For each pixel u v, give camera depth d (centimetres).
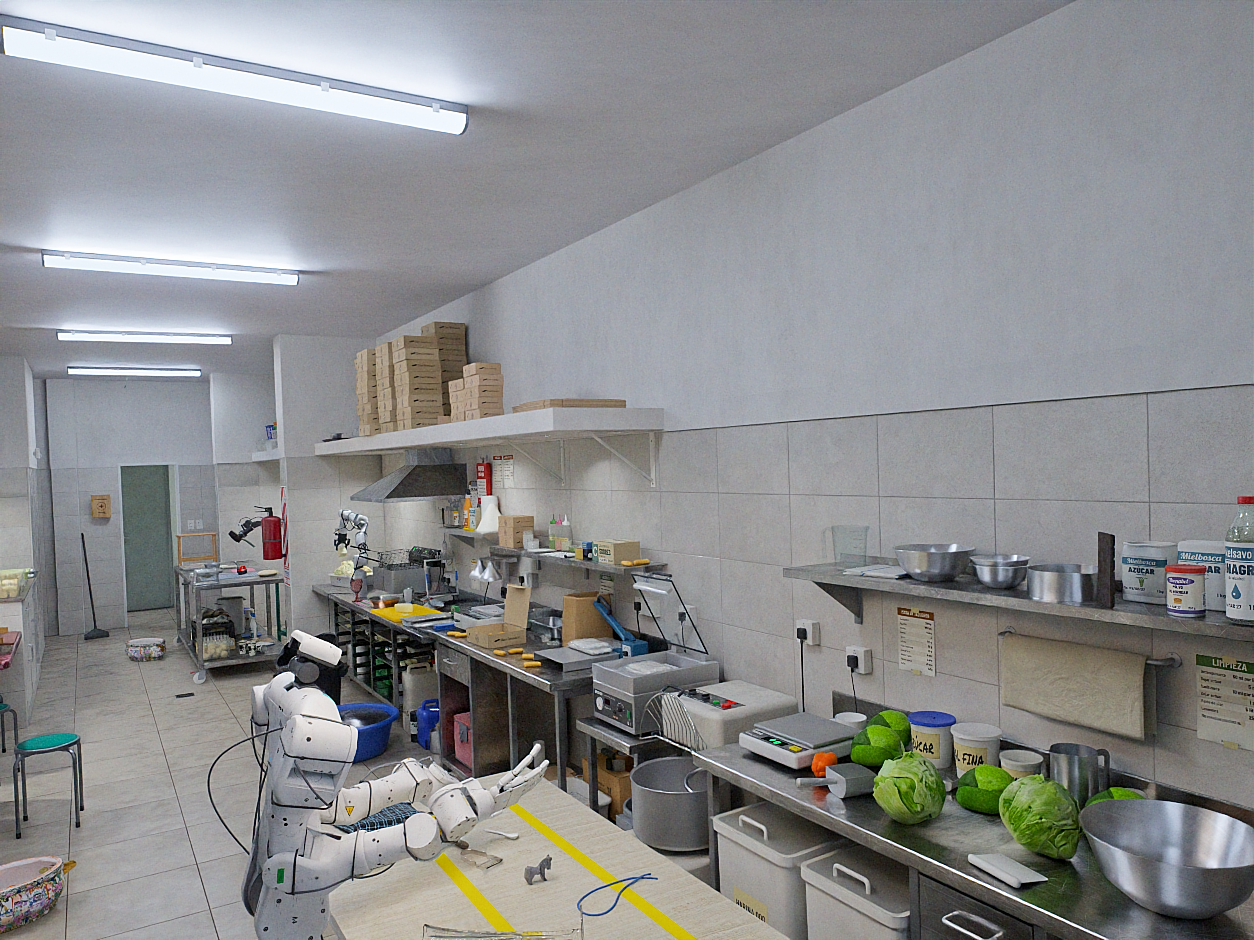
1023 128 250.0
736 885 277.2
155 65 242.8
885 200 293.5
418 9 228.8
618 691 359.5
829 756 260.9
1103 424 235.0
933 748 267.4
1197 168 211.9
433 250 483.3
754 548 360.2
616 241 439.8
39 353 825.7
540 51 254.3
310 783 183.3
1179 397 218.5
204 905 377.7
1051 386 246.0
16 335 719.5
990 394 262.6
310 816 201.3
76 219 403.8
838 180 311.0
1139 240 224.1
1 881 381.5
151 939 351.4
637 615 428.8
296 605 767.0
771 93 289.1
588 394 470.5
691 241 386.5
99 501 1062.8
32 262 480.6
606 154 341.4
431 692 606.9
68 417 1044.1
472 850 257.4
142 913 372.6
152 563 1226.6
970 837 219.5
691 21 239.8
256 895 200.5
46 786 530.9
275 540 762.8
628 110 299.2
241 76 254.0
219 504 1031.4
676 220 395.4
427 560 629.0
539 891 233.5
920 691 290.8
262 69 256.8
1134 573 216.3
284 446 760.3
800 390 331.8
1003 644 253.7
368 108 274.4
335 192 377.0
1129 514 230.1
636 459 434.2
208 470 1133.9
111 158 328.2
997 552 264.0
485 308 584.1
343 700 706.9
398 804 290.9
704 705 319.8
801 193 327.1
